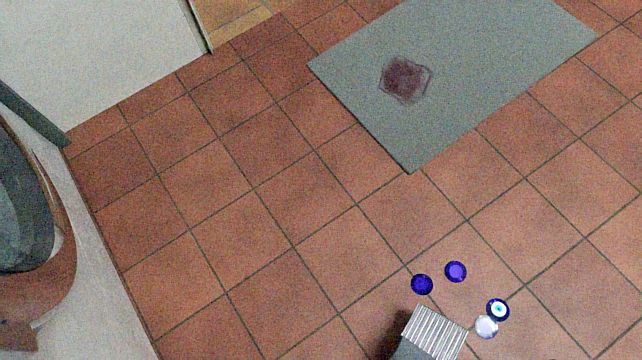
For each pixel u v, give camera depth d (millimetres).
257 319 776
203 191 889
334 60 993
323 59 997
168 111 978
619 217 805
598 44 968
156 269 828
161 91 1003
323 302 780
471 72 952
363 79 965
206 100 983
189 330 777
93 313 622
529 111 910
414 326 677
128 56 921
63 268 508
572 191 832
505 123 903
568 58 958
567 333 730
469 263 790
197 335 773
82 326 571
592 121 890
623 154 855
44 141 882
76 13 787
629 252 777
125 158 935
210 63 1026
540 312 747
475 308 757
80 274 660
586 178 840
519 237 803
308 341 755
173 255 837
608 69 939
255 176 894
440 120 908
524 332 736
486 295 765
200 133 947
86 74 895
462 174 863
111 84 950
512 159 868
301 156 906
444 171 868
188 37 974
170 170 915
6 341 372
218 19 1082
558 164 857
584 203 820
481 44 981
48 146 884
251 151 920
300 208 858
